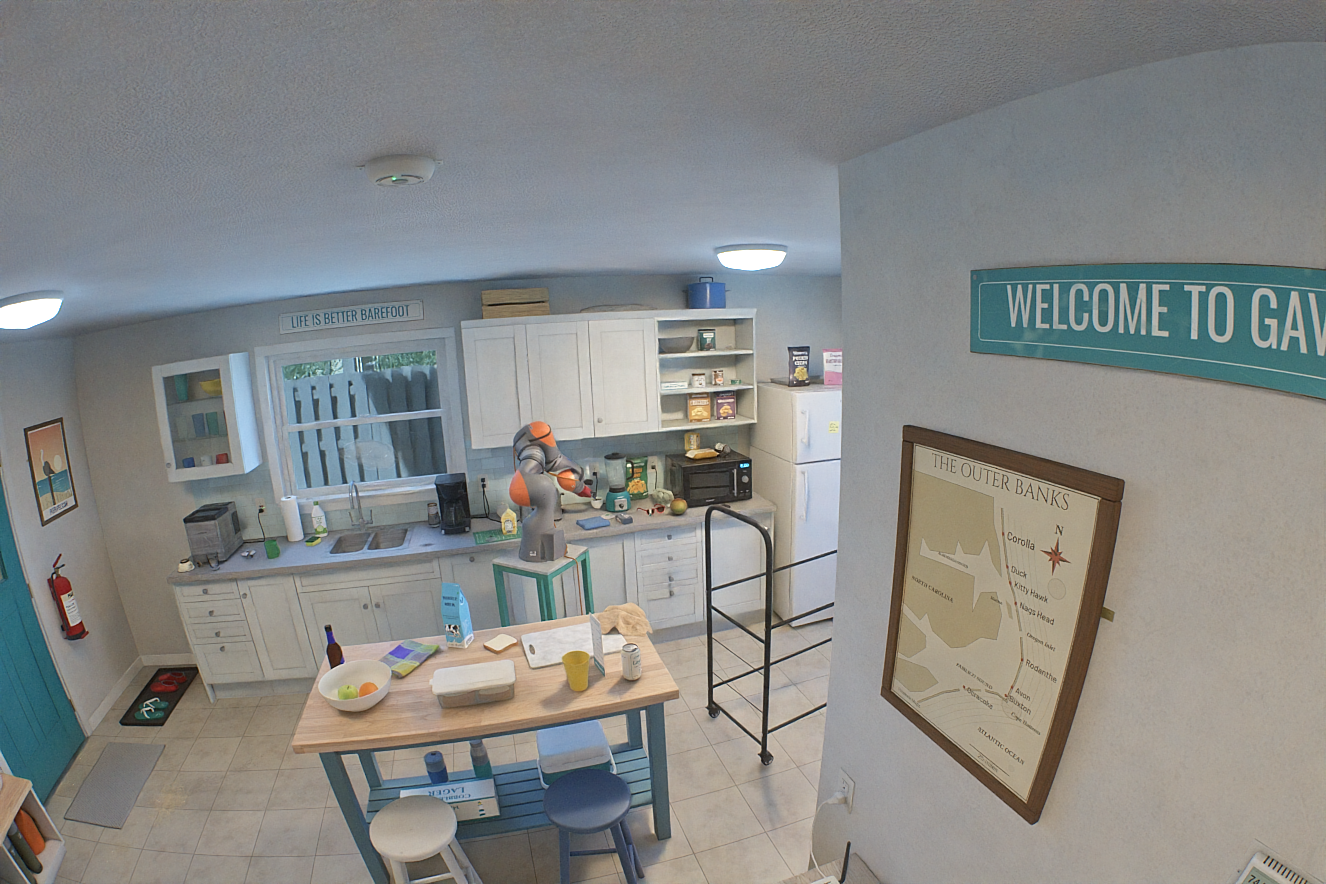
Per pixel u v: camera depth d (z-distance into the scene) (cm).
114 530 307.5
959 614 95.6
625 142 99.7
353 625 323.4
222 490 332.2
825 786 147.8
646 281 396.0
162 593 327.0
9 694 168.6
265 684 316.0
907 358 105.1
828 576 402.6
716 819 239.3
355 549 357.4
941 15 49.6
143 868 161.6
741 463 395.5
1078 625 70.5
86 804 182.4
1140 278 57.0
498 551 342.6
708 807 247.0
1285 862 33.4
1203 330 50.0
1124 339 60.8
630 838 197.2
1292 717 39.2
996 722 86.9
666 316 371.3
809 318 439.5
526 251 239.4
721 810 244.7
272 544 310.2
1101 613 68.3
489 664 195.8
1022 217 74.9
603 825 165.4
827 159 112.4
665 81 72.2
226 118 59.5
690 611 391.9
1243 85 37.3
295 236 146.5
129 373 295.5
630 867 173.6
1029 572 80.1
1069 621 72.9
